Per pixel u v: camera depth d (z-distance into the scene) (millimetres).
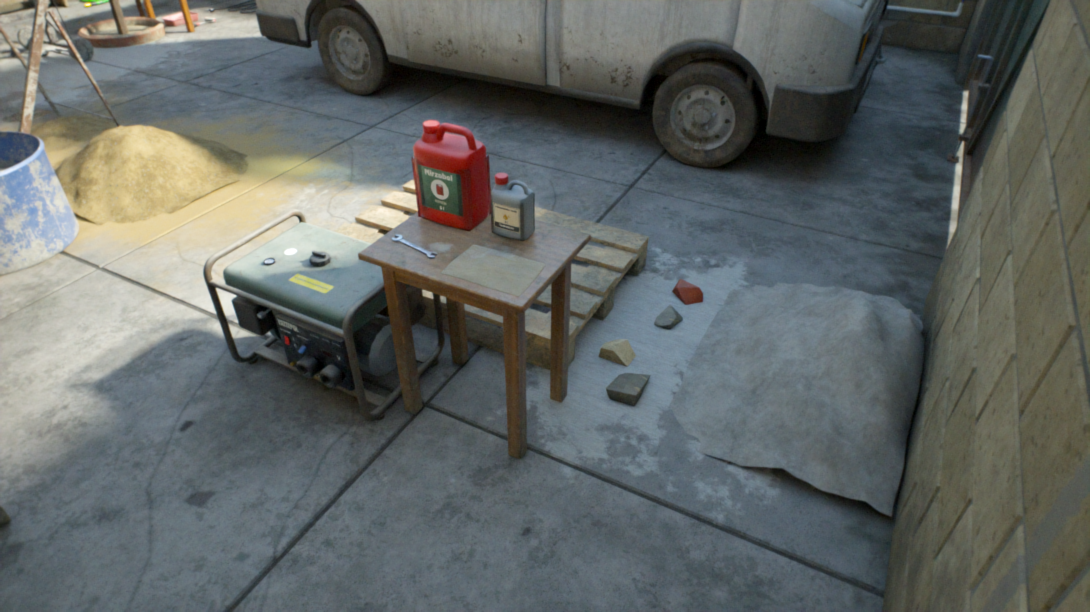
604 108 4450
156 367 2400
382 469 2033
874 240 3108
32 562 1782
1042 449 953
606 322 2612
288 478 2005
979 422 1325
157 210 3311
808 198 3439
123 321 2613
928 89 4760
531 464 2049
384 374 2265
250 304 2181
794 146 3962
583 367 2403
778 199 3429
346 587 1726
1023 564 904
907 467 1937
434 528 1867
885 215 3297
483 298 1701
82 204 3289
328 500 1943
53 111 4392
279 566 1774
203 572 1760
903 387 2050
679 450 2095
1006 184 1817
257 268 2142
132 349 2479
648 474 2020
